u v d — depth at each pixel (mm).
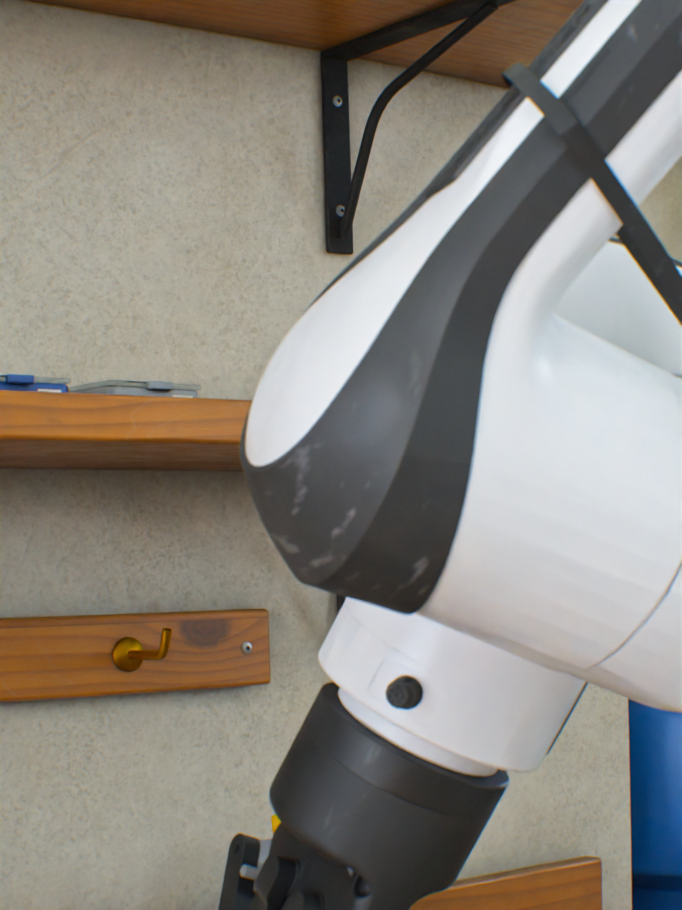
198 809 1168
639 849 1478
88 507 1134
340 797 612
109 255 1156
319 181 1268
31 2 1130
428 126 1336
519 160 468
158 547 1164
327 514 481
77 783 1114
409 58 1296
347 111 1280
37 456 997
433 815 610
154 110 1185
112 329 1154
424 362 468
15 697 1070
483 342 473
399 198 1313
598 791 1399
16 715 1091
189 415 934
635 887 1517
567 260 472
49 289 1127
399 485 470
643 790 1478
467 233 472
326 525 483
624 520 491
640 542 493
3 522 1096
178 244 1190
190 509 1182
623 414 496
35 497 1111
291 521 493
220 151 1216
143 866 1139
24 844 1087
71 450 958
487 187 473
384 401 470
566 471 484
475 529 482
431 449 469
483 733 600
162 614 1140
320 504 482
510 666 596
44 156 1130
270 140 1243
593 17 481
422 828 611
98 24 1161
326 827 613
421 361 469
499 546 485
